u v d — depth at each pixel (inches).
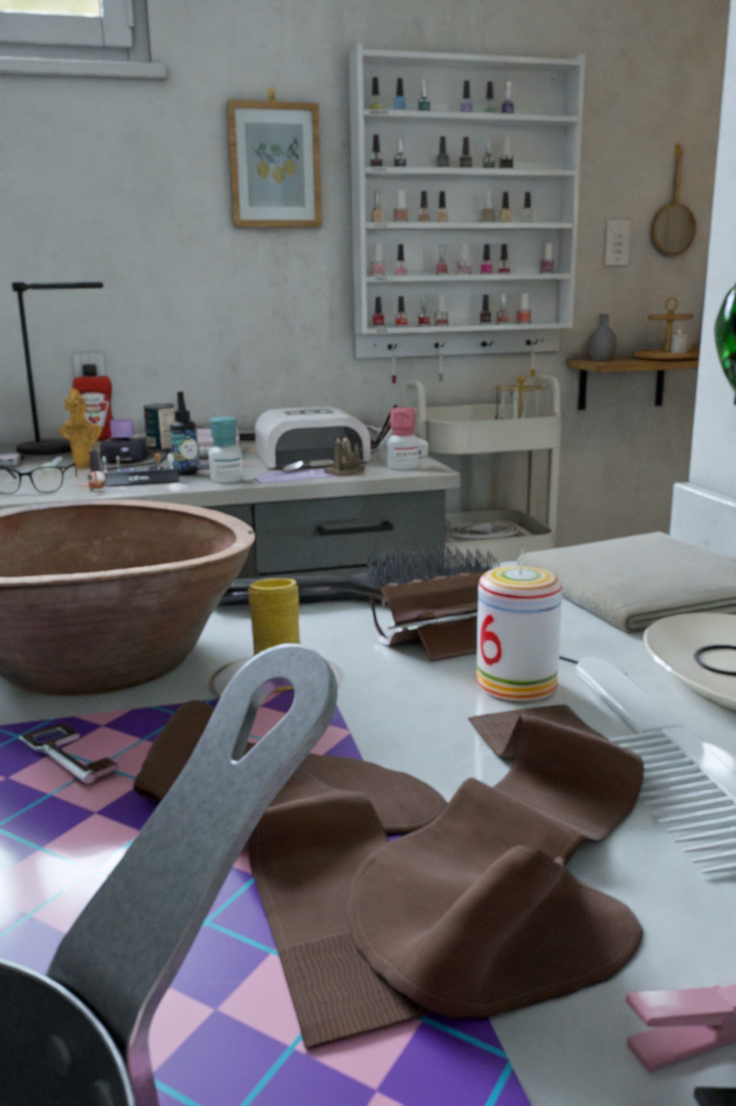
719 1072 10.80
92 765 17.39
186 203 81.44
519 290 90.90
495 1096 10.41
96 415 77.75
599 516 100.87
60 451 77.86
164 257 82.23
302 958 12.48
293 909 13.47
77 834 15.59
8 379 81.79
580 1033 11.40
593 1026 11.50
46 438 84.00
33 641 19.65
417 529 68.56
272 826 14.60
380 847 14.86
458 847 15.05
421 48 82.77
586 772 16.60
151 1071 7.42
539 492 98.20
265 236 83.90
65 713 20.32
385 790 16.63
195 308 84.11
